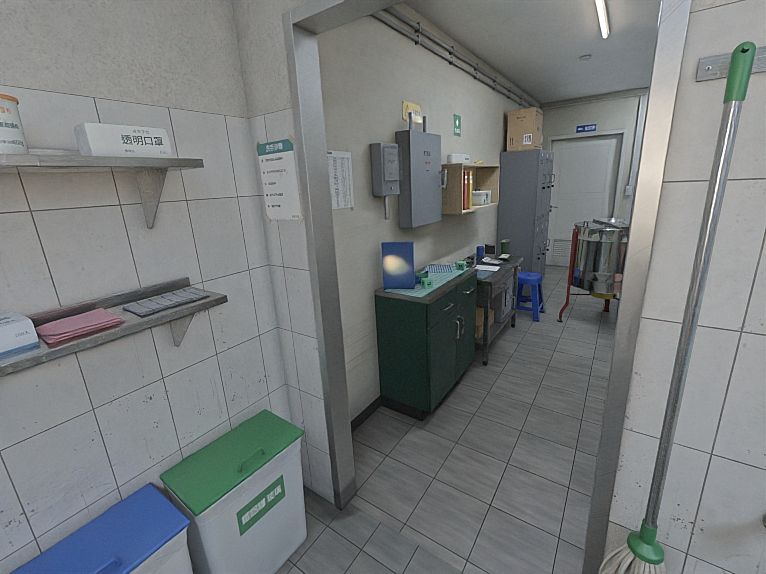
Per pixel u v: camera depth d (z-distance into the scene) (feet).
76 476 3.414
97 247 3.350
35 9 2.839
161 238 3.809
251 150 4.591
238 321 4.714
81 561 3.115
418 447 6.718
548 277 17.346
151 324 3.097
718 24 2.019
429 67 8.175
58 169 2.709
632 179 16.427
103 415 3.544
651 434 2.747
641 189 2.385
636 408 2.762
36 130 2.921
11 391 2.971
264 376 5.180
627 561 2.784
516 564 4.610
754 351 2.281
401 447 6.739
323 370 4.862
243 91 4.407
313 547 4.958
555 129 17.689
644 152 2.328
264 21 3.943
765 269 2.159
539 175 12.819
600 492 3.066
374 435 7.096
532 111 12.397
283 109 4.111
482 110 11.273
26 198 2.917
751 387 2.335
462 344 8.352
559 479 5.859
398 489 5.823
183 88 3.825
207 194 4.174
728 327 2.325
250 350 4.925
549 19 8.141
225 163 4.316
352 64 6.002
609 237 10.250
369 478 6.069
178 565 3.456
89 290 3.336
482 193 10.174
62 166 2.498
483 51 9.994
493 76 11.462
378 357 7.680
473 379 8.892
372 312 7.345
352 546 4.944
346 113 6.014
